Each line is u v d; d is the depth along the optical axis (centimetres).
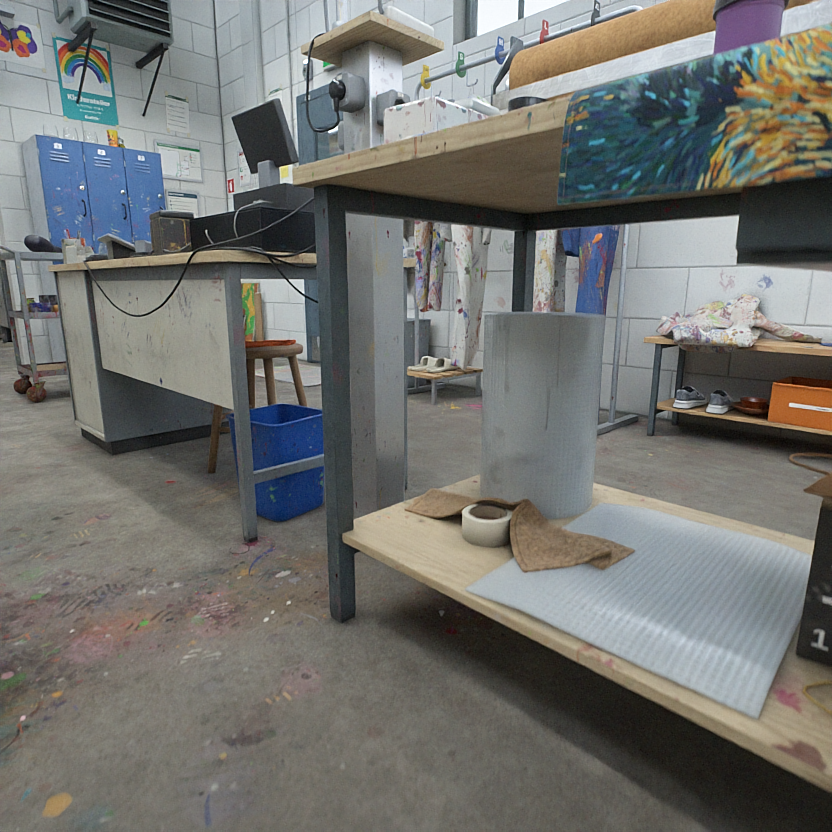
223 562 143.0
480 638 112.3
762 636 77.7
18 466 218.2
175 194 531.9
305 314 500.5
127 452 236.4
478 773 81.3
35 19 439.8
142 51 468.8
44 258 327.1
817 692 69.2
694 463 222.2
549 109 63.3
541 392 114.9
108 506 179.0
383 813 75.2
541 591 91.9
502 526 106.9
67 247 232.5
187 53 520.3
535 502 120.8
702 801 76.9
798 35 46.6
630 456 231.2
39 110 450.6
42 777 80.7
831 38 44.6
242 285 568.8
